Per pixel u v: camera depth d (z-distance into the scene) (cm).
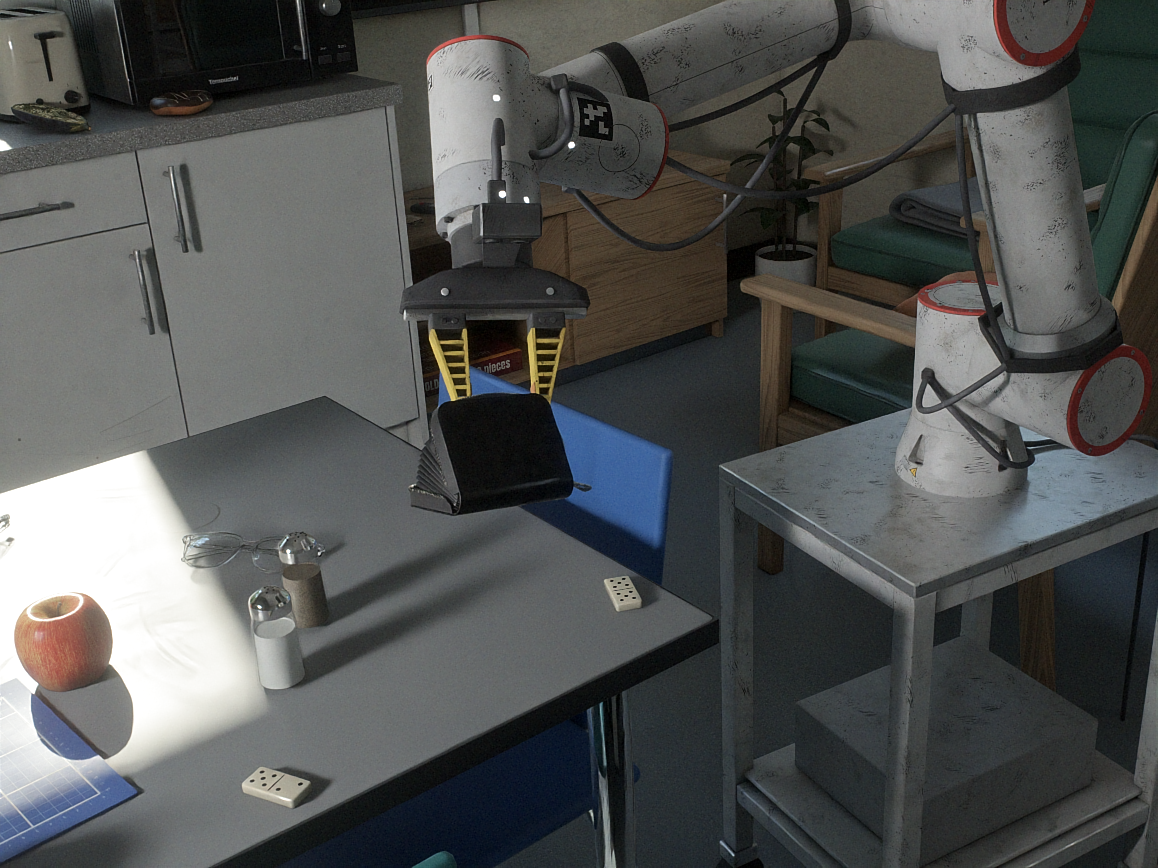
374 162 285.3
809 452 163.6
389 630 118.0
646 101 116.0
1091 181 329.8
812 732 172.4
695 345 389.5
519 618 118.7
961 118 120.6
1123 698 178.3
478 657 113.4
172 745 104.3
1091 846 166.6
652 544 136.8
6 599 126.5
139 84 260.8
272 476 148.6
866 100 407.4
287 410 166.0
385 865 131.1
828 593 260.0
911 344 217.2
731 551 164.0
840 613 253.2
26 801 98.5
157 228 260.4
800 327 398.9
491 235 90.1
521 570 126.5
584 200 115.3
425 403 311.5
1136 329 199.1
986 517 146.1
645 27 392.8
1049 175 122.6
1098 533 146.1
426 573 126.9
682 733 221.9
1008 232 127.1
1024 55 114.1
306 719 106.5
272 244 276.2
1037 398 135.8
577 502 145.1
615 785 123.5
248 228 272.0
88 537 137.3
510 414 92.2
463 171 97.1
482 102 98.3
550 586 123.5
